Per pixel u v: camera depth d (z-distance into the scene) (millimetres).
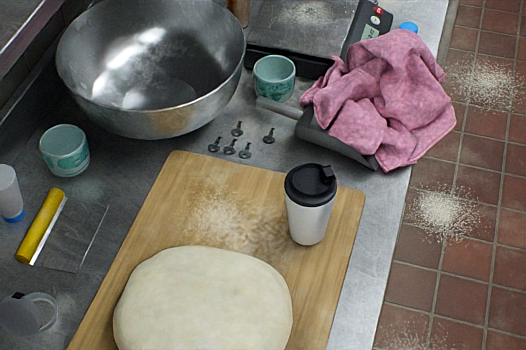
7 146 1329
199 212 1257
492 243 2328
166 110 1244
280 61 1462
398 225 1261
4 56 778
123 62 1511
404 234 2352
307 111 1371
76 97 1290
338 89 1378
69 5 1483
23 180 1334
